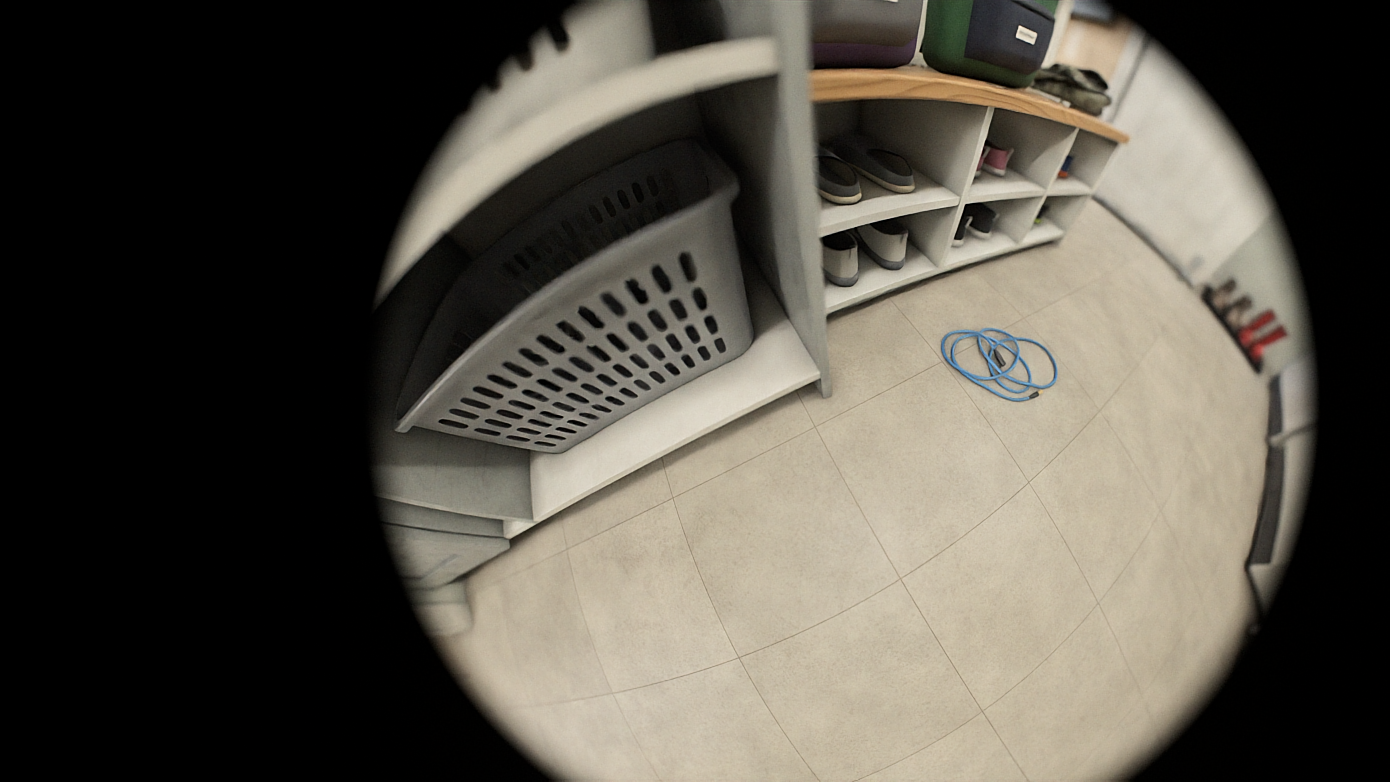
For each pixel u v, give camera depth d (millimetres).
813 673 326
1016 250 759
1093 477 450
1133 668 264
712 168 258
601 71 85
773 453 485
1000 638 339
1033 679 297
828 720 289
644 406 409
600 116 78
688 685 303
